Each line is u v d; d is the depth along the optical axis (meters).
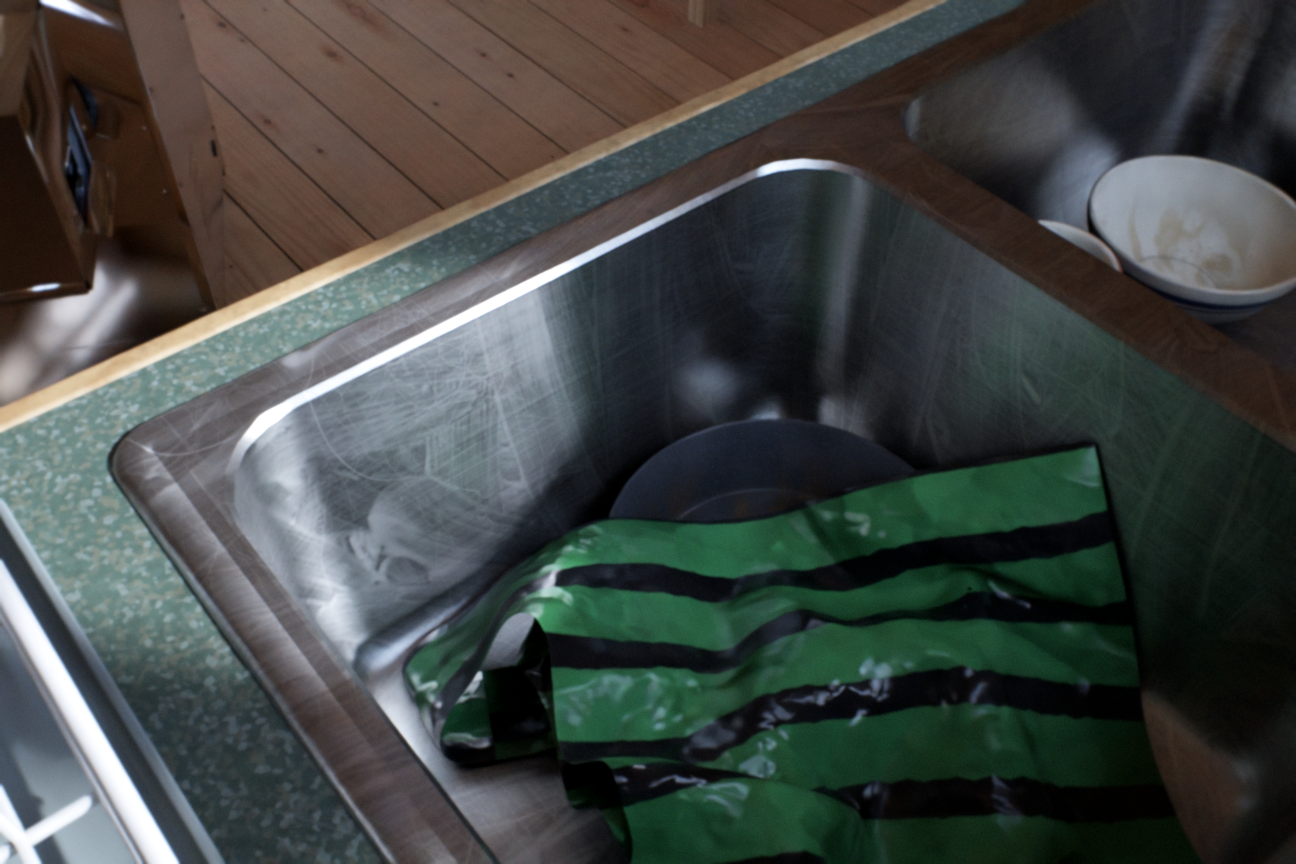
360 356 0.555
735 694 0.599
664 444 0.742
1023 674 0.621
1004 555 0.633
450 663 0.631
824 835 0.541
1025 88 0.790
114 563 0.477
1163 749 0.639
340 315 0.577
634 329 0.663
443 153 2.230
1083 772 0.621
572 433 0.678
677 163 0.665
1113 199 0.891
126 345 1.799
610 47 2.491
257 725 0.431
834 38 0.757
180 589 0.470
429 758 0.629
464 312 0.577
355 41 2.488
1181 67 0.905
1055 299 0.596
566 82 2.399
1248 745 0.617
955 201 0.643
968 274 0.633
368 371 0.554
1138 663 0.654
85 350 1.791
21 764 0.415
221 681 0.443
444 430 0.609
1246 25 0.877
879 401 0.731
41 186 1.323
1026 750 0.601
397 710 0.646
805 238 0.697
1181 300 0.806
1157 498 0.599
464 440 0.623
